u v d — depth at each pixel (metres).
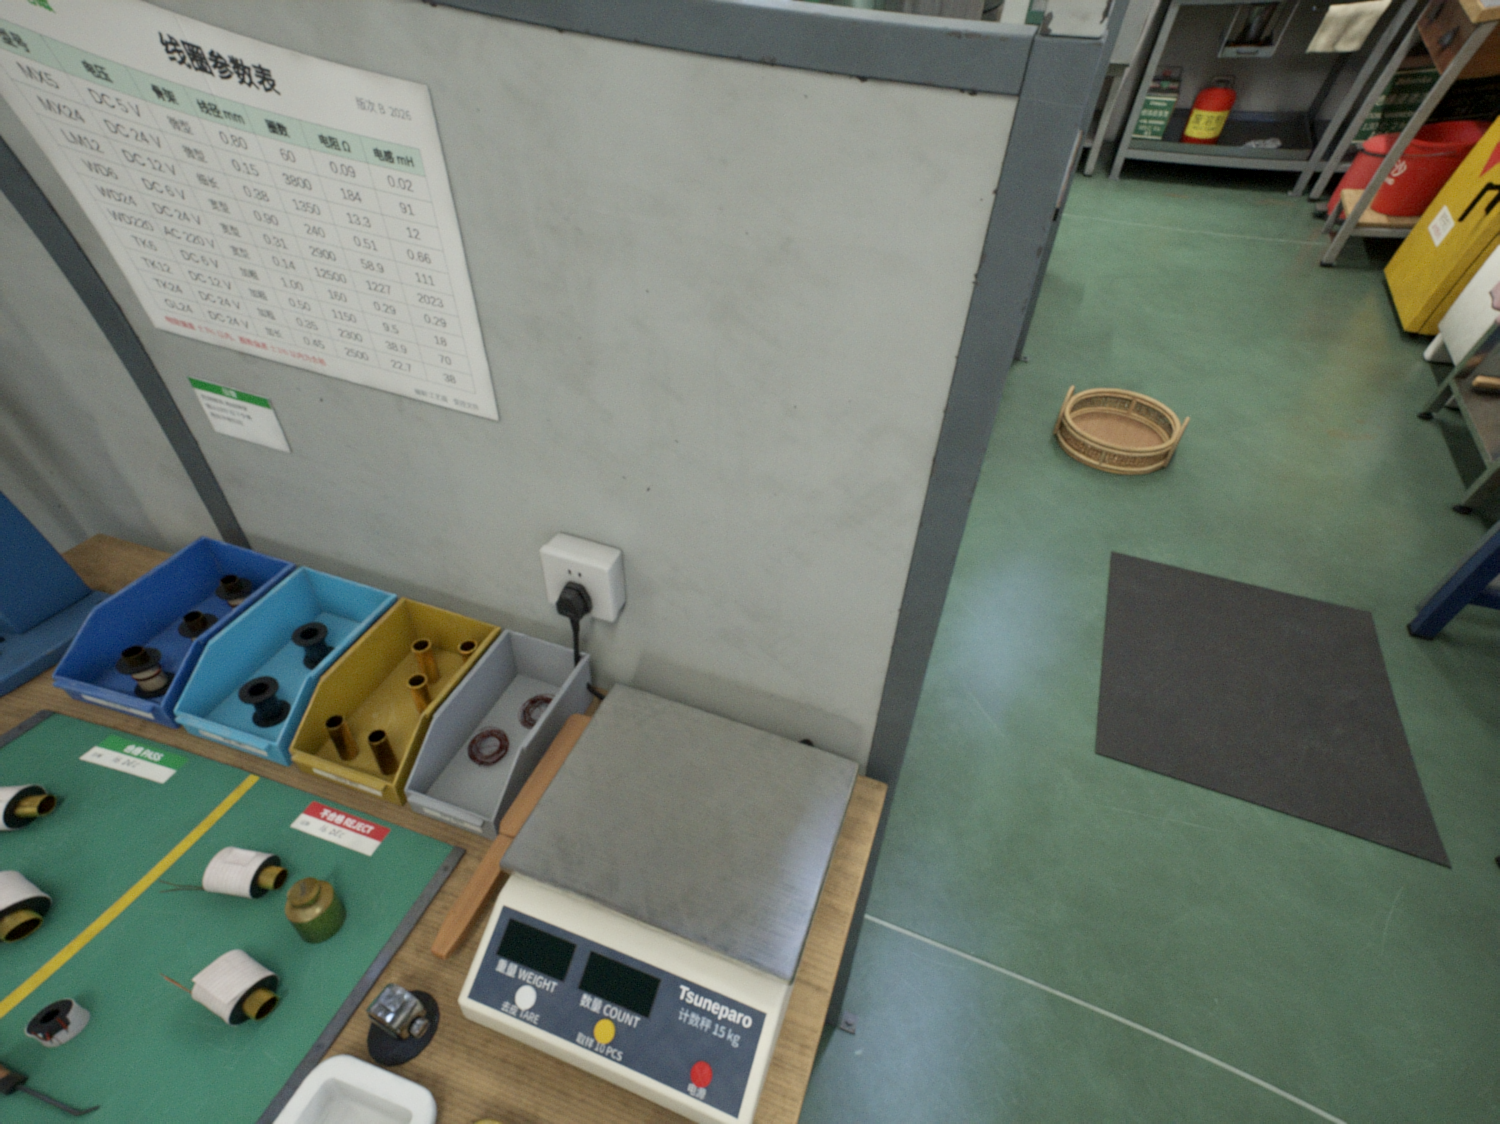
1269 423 3.061
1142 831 1.847
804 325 0.697
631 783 0.853
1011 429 2.986
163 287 0.936
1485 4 3.509
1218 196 4.682
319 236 0.817
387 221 0.778
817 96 0.590
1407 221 3.901
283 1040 0.794
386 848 0.923
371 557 1.130
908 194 0.607
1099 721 2.052
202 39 0.737
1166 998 1.604
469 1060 0.784
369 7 0.668
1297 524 2.646
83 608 1.135
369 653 1.043
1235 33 4.918
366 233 0.795
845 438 0.751
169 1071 0.783
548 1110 0.758
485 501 0.979
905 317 0.663
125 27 0.758
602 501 0.911
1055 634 2.262
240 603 1.134
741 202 0.653
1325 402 3.170
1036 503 2.679
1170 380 3.265
